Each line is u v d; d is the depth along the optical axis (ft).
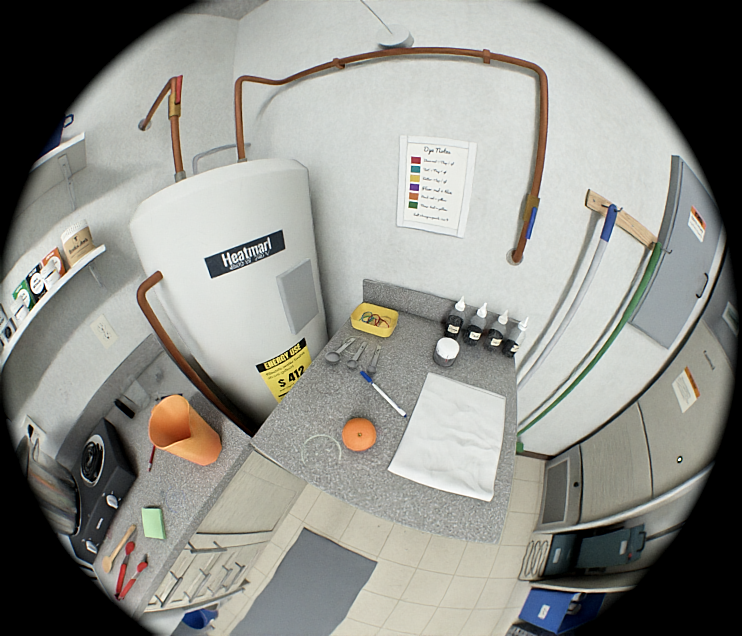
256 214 1.043
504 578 1.386
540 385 2.226
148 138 0.732
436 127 1.145
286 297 1.480
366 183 1.739
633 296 0.948
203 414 1.370
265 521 1.878
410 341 2.059
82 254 0.529
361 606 1.383
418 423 1.407
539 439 2.868
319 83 1.078
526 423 2.774
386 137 1.361
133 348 1.506
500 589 1.206
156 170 1.075
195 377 1.312
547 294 1.585
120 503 0.478
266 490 1.826
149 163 0.943
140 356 1.554
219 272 1.073
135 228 0.688
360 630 0.917
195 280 1.024
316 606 1.312
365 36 0.575
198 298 1.104
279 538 2.351
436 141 1.196
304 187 1.335
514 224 1.395
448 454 1.212
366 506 0.988
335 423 1.427
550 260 1.392
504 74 0.523
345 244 2.296
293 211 1.285
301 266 1.526
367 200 1.856
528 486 2.811
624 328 1.170
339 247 2.355
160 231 0.746
